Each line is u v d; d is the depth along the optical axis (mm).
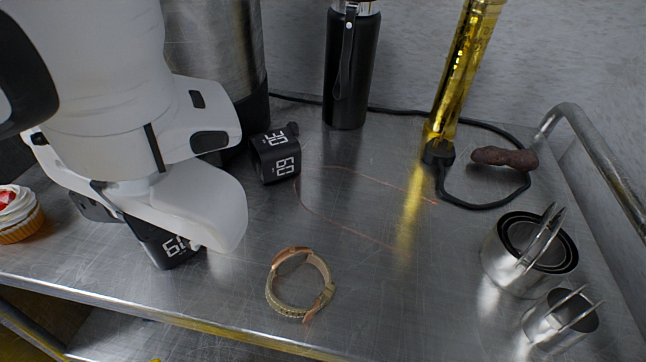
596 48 584
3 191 387
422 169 527
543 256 397
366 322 345
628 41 568
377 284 377
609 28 561
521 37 596
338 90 535
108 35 160
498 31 597
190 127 238
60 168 297
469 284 383
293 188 481
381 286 375
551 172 538
